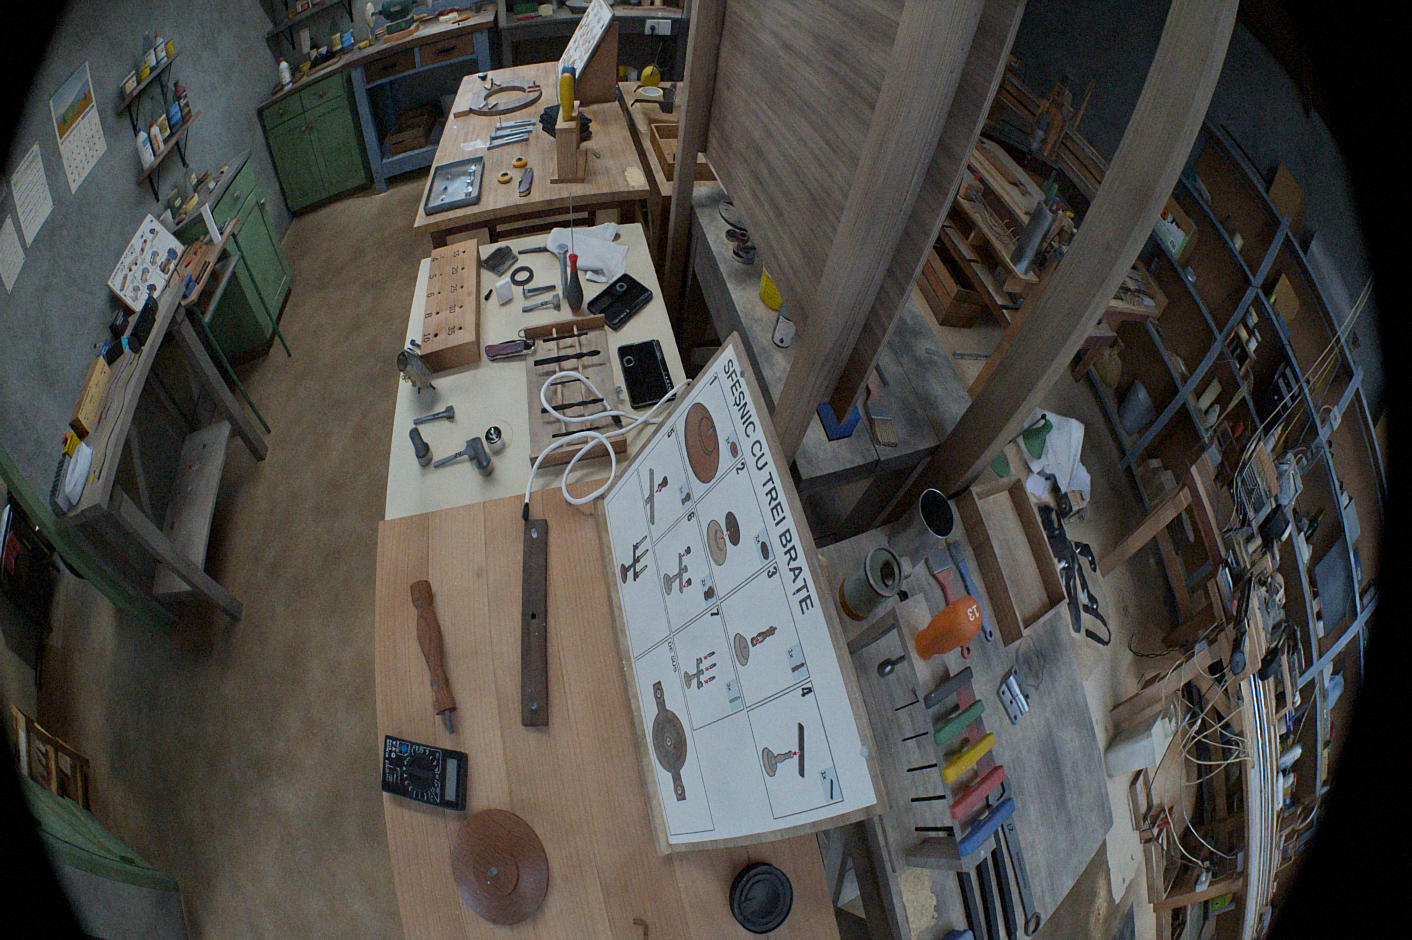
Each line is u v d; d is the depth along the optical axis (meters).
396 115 2.609
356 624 1.275
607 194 1.034
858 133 0.489
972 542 0.738
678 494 0.550
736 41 0.751
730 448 0.492
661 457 0.587
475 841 0.429
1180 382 1.590
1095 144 2.278
